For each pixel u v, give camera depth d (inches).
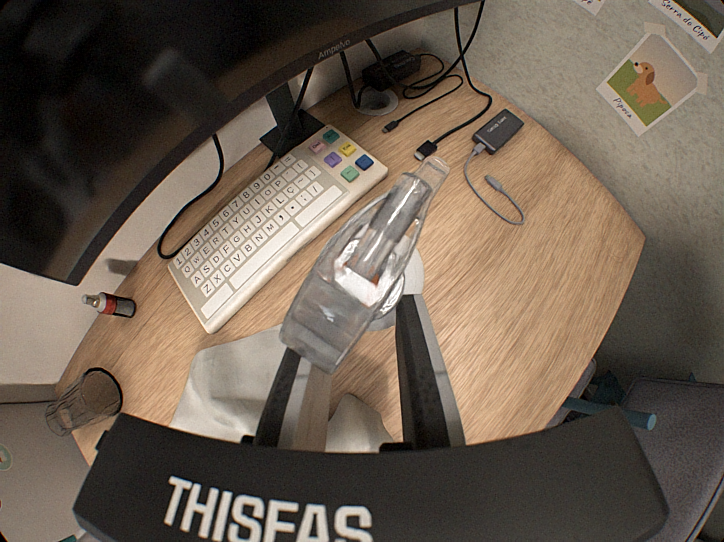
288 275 13.40
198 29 3.59
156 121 4.55
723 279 8.17
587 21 7.53
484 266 13.23
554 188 14.29
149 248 14.11
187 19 3.23
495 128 14.73
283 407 2.00
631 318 19.15
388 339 12.53
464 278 13.11
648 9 4.20
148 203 12.18
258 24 4.44
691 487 4.83
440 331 12.54
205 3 3.19
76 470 9.75
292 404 2.03
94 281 11.74
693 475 5.27
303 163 13.65
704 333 11.08
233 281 12.21
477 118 15.51
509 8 10.38
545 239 13.49
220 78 4.99
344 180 13.72
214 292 12.11
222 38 4.16
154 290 13.43
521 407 11.41
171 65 3.81
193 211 14.55
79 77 2.38
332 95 16.38
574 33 8.74
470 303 12.80
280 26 4.86
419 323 3.01
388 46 16.08
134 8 2.24
